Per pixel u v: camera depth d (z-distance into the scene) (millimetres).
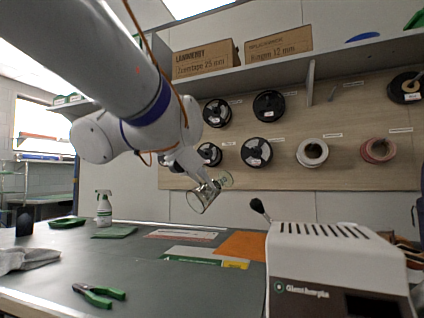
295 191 1075
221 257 751
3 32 166
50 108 1441
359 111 980
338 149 999
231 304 480
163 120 326
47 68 207
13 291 555
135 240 976
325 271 326
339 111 1011
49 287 572
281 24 1173
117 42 219
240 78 1033
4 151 2894
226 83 1086
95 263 725
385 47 800
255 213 1140
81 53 197
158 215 1367
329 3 1089
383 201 938
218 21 1322
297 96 1087
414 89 872
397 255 297
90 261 743
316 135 1039
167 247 871
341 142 997
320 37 1092
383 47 800
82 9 181
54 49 185
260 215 1130
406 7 966
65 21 175
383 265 301
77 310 470
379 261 303
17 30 165
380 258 303
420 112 897
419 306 370
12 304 512
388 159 866
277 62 893
